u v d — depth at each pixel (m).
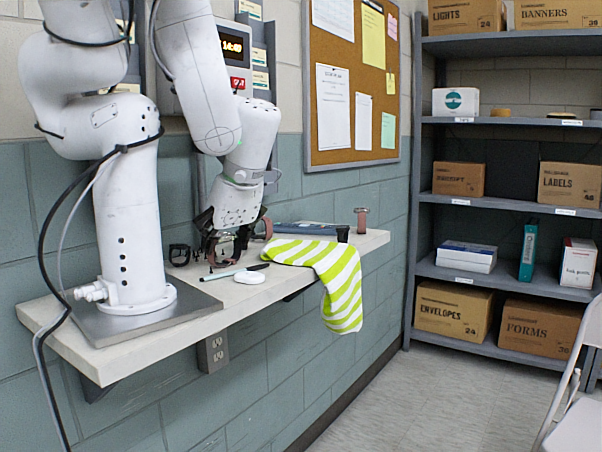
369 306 1.824
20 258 0.610
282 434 1.348
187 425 0.970
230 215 0.739
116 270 0.553
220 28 0.778
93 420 0.746
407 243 2.152
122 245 0.546
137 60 0.723
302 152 1.250
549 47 1.729
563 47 1.693
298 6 1.145
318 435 1.568
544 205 1.726
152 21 0.439
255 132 0.642
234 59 0.822
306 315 1.381
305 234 1.095
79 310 0.565
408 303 2.184
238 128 0.583
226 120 0.563
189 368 0.960
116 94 0.524
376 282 1.857
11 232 0.594
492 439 1.473
